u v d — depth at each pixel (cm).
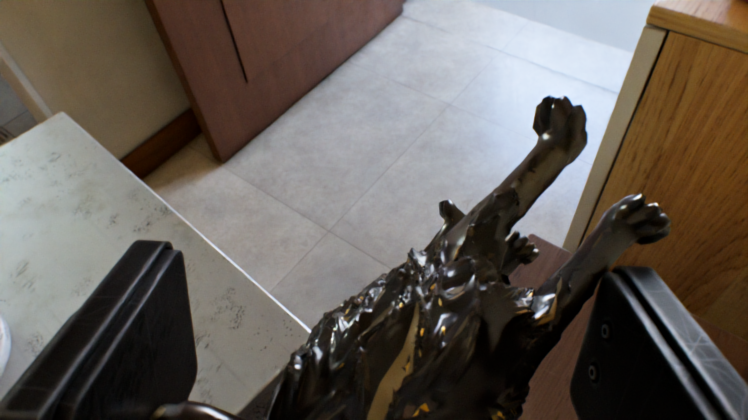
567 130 8.7
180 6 125.1
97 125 142.0
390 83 179.4
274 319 44.2
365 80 181.3
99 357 6.6
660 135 47.5
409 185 151.8
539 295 9.4
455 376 7.3
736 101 41.5
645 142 49.0
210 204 153.0
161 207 52.5
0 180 56.4
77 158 57.6
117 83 141.1
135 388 7.5
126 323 7.2
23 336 45.0
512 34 190.7
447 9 203.0
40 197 54.5
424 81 178.7
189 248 49.3
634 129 48.8
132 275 8.0
